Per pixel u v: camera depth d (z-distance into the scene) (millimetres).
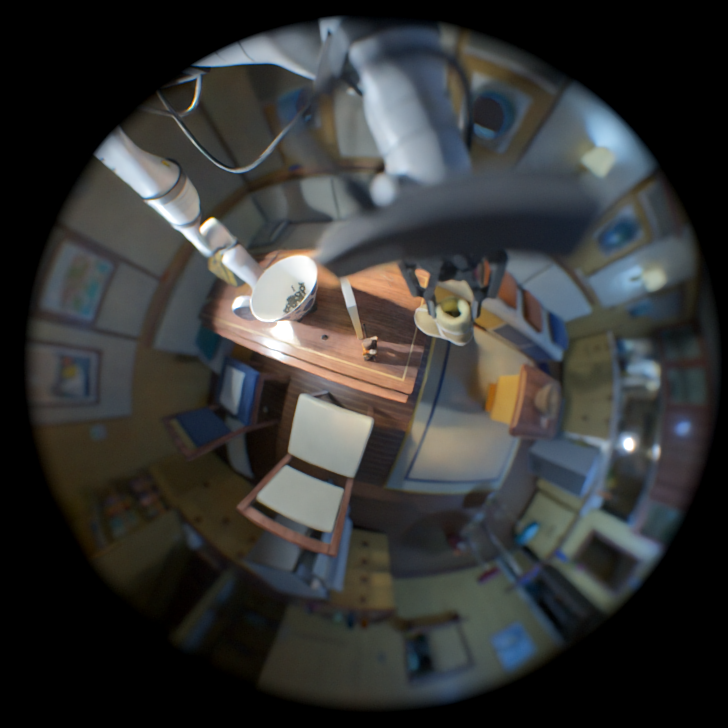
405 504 1005
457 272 124
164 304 347
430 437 1093
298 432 659
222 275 346
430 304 184
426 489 1023
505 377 904
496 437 1080
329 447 653
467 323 173
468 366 1167
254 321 442
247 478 995
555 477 558
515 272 736
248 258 307
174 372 594
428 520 964
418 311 251
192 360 795
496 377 1157
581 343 809
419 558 842
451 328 186
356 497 1017
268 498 327
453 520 950
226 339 755
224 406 662
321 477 1041
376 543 750
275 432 1087
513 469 1020
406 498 1016
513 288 685
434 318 203
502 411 832
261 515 249
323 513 368
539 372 657
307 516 328
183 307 487
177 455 519
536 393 649
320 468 1054
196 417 439
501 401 878
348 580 334
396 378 421
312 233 862
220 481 698
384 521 971
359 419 675
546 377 657
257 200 562
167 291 336
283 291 416
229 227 539
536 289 723
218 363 728
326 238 58
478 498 986
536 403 618
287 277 390
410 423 1109
